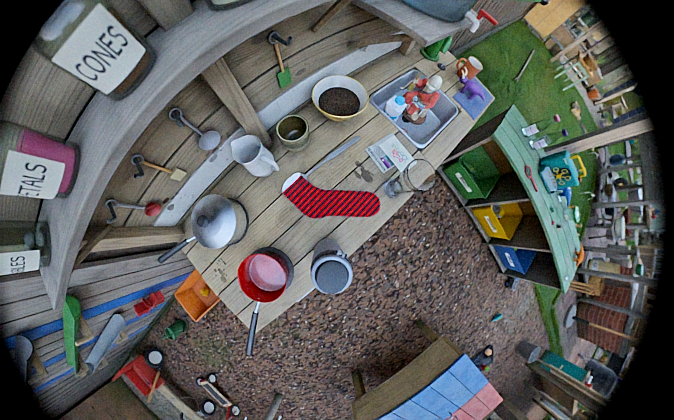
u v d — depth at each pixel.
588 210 1.095
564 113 1.183
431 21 0.204
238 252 0.481
